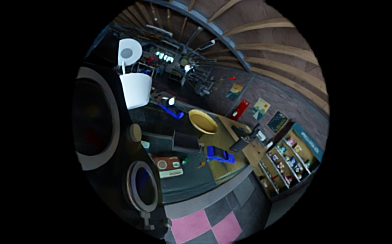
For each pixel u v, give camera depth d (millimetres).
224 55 2908
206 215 470
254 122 2174
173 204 104
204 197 152
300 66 494
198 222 360
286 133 1091
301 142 761
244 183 1160
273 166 1226
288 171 803
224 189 198
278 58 908
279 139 1350
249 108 2435
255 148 690
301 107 897
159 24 1516
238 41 1413
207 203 136
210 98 4540
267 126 1761
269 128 1692
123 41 136
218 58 3385
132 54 239
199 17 952
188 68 10562
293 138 991
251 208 604
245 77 2760
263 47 906
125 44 157
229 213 529
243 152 491
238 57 2014
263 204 662
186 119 461
